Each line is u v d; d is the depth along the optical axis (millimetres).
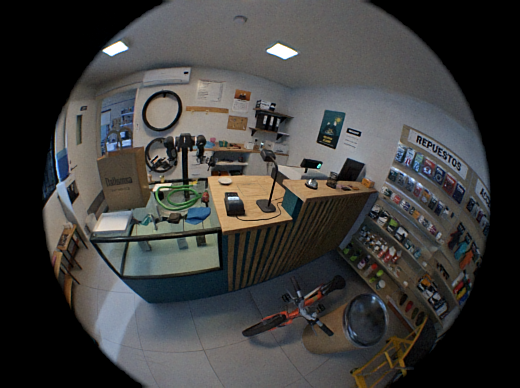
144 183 579
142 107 1289
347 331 421
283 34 591
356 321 469
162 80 1128
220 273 832
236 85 1876
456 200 348
